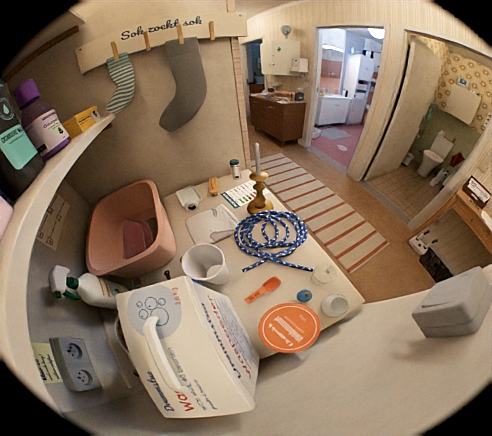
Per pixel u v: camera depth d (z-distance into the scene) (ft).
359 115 10.384
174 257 1.554
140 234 1.492
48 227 0.824
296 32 3.539
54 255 0.799
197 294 0.621
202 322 0.478
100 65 0.564
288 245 1.565
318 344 0.918
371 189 5.999
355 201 5.624
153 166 1.753
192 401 0.253
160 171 1.853
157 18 0.428
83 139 0.547
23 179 0.266
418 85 2.596
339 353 0.612
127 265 1.065
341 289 1.275
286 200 5.758
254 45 12.039
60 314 0.555
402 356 0.287
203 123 1.625
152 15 0.373
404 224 4.828
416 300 0.628
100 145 1.211
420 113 3.786
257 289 1.336
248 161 2.336
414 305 0.594
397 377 0.197
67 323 0.563
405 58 1.851
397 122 3.865
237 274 1.432
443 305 0.258
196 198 2.059
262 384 0.564
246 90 9.936
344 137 9.161
